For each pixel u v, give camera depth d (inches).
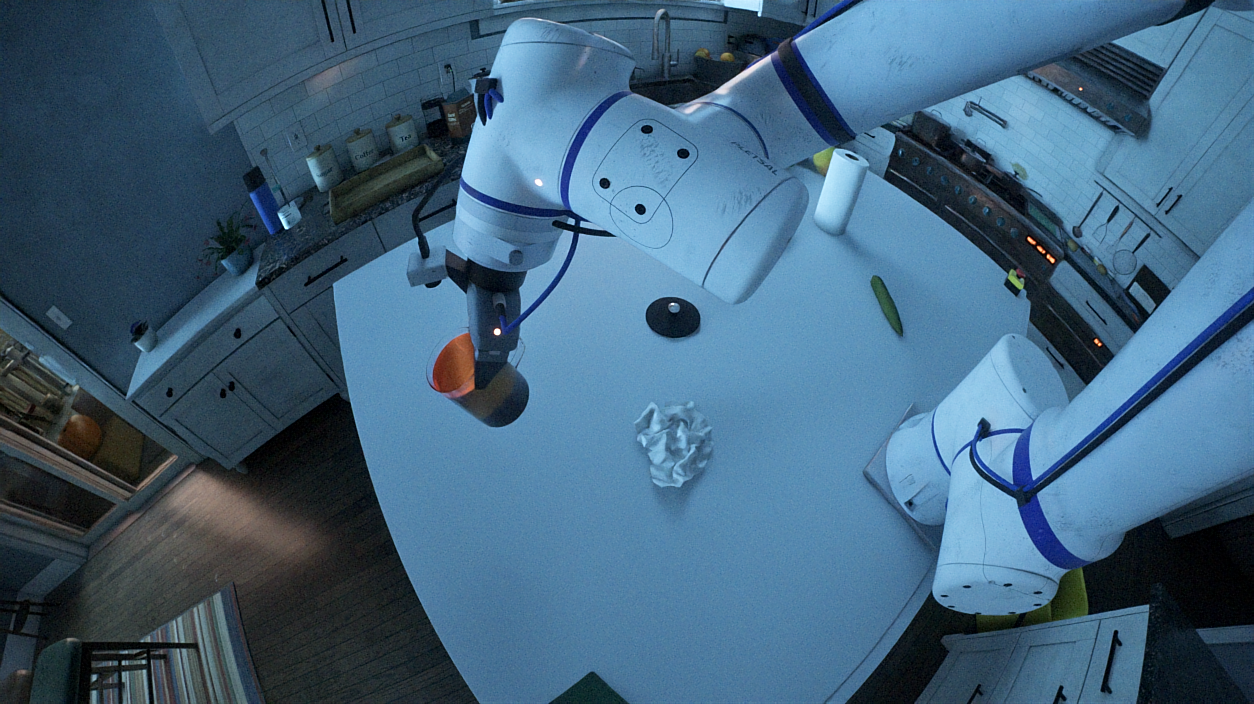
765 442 22.53
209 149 26.60
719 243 8.09
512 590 17.51
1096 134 28.40
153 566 33.09
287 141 35.87
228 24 14.16
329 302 39.86
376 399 24.37
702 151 7.68
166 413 30.97
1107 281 35.72
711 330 27.84
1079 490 5.29
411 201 39.34
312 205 39.35
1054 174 43.16
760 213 7.56
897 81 6.61
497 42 46.48
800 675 14.18
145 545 35.04
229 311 34.16
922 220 40.91
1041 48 3.21
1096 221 37.56
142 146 17.59
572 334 27.66
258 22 16.53
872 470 20.47
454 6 30.59
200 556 38.43
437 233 36.37
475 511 20.06
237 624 33.03
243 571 39.51
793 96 8.80
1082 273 36.97
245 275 37.40
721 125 8.48
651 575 18.13
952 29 4.43
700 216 7.95
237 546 42.02
